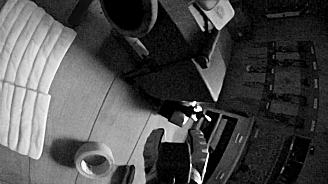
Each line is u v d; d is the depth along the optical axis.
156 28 0.136
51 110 0.205
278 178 0.605
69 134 0.233
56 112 0.213
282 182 0.549
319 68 0.680
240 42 2.086
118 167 0.316
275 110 1.132
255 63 1.657
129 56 0.307
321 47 0.655
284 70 1.178
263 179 0.824
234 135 1.100
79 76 0.241
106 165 0.272
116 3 0.135
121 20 0.147
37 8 0.139
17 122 0.135
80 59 0.238
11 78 0.128
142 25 0.123
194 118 0.315
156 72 0.210
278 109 1.100
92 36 0.245
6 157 0.105
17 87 0.135
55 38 0.187
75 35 0.215
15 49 0.126
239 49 2.050
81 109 0.250
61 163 0.215
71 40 0.211
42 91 0.182
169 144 0.078
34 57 0.163
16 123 0.132
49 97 0.188
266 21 1.654
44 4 0.153
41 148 0.168
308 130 0.641
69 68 0.225
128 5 0.151
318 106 0.609
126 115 0.320
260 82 1.476
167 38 0.140
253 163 1.054
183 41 0.131
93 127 0.270
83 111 0.254
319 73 0.675
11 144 0.112
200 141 0.129
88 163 0.262
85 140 0.258
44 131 0.183
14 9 0.097
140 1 0.159
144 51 0.329
